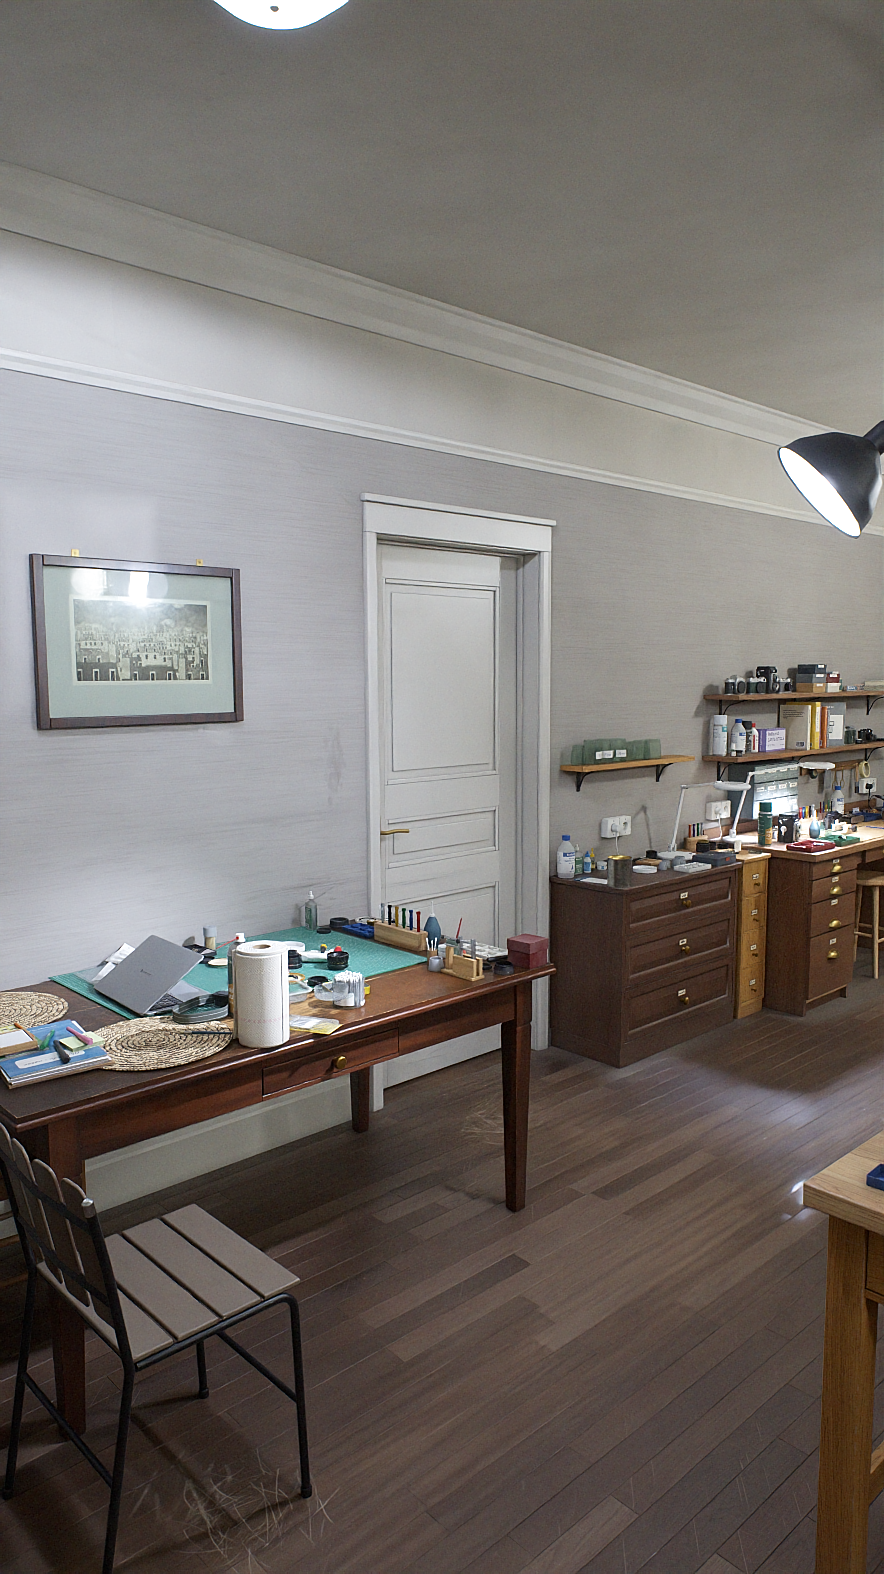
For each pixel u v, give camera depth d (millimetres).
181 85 2321
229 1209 3185
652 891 4354
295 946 3321
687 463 4928
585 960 4388
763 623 5497
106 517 3028
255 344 3315
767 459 5396
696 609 5073
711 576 5137
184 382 3161
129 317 3028
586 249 3229
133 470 3073
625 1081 4169
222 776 3359
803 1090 4072
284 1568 1905
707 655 5168
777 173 2742
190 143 2574
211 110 2424
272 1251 2952
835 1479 1800
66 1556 1933
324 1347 2530
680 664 5019
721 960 4761
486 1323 2620
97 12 2064
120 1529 1995
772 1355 2493
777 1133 3693
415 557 3978
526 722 4402
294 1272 2847
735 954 4837
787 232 3110
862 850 5117
